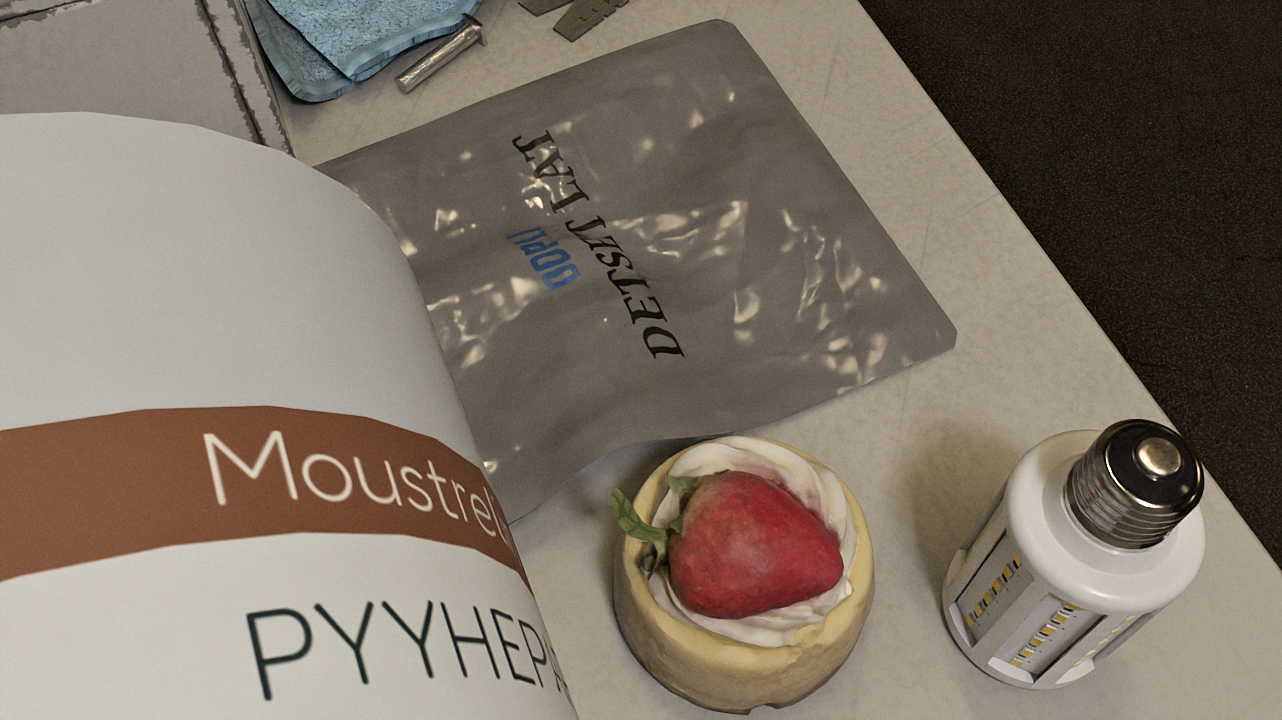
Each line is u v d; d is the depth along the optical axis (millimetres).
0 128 218
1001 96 1880
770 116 452
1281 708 336
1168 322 1641
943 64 1920
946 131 458
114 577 172
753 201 429
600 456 349
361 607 190
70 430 184
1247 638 347
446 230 430
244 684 170
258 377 207
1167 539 277
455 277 403
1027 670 333
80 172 218
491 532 240
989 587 318
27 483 177
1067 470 287
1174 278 1682
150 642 168
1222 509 370
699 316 407
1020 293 416
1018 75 1906
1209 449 1532
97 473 181
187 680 166
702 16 495
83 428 185
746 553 293
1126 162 1802
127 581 172
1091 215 1746
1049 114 1858
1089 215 1746
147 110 399
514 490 354
